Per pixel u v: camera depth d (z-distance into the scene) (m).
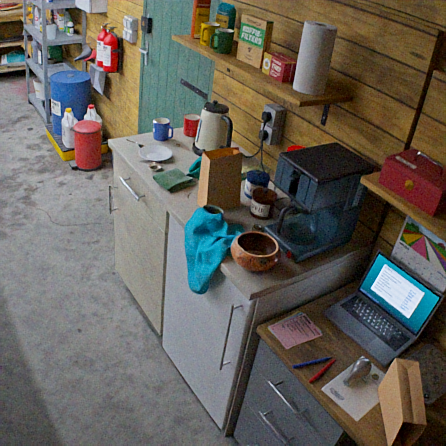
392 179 1.258
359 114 1.560
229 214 1.726
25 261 2.678
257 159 2.126
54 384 2.017
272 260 1.430
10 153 3.735
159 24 2.697
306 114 1.784
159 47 2.765
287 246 1.543
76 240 2.904
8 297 2.420
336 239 1.588
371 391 1.291
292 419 1.451
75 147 3.542
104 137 3.919
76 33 3.952
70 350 2.195
